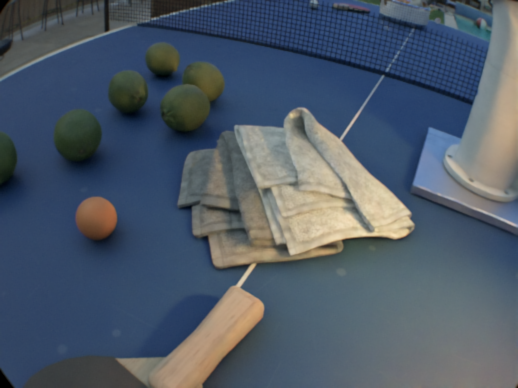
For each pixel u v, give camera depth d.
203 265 0.320
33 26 4.539
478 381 0.232
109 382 0.206
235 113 0.562
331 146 0.404
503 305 0.296
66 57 0.769
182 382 0.208
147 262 0.315
